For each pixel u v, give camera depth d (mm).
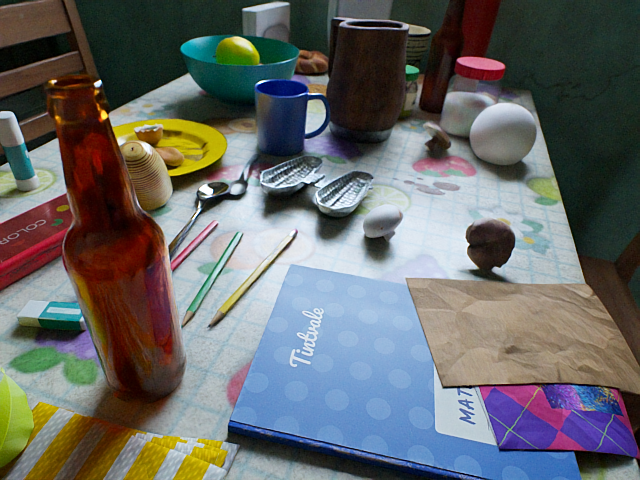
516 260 504
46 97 1310
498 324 404
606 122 1079
